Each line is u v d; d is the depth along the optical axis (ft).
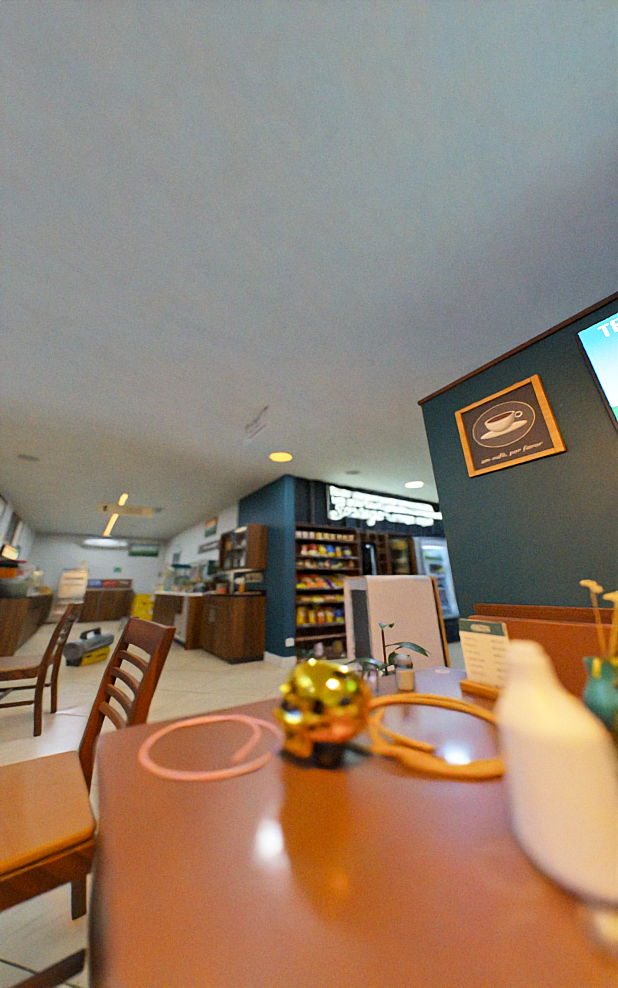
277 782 1.218
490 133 3.311
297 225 4.139
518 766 0.910
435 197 3.855
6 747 5.596
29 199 3.832
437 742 1.512
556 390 3.941
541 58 2.841
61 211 3.958
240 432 9.717
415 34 2.710
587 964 0.628
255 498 15.502
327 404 8.257
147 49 2.771
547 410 3.918
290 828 0.987
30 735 6.042
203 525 22.011
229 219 4.063
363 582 8.379
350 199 3.866
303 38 2.724
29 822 2.098
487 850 0.898
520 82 2.976
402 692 2.213
